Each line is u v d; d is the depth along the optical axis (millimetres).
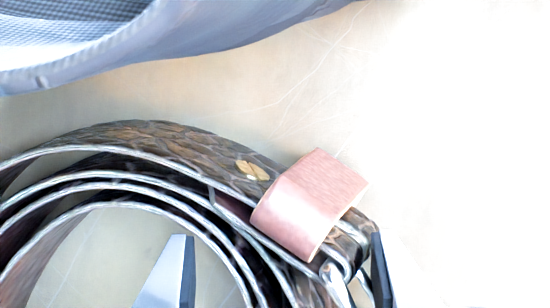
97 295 346
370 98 315
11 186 346
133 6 204
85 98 335
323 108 318
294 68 318
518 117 306
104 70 135
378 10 310
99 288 345
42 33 182
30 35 181
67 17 203
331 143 320
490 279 315
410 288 267
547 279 311
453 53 307
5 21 187
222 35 165
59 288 349
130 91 331
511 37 302
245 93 323
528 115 305
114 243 341
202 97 326
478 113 308
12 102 341
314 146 321
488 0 302
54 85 134
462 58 306
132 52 130
